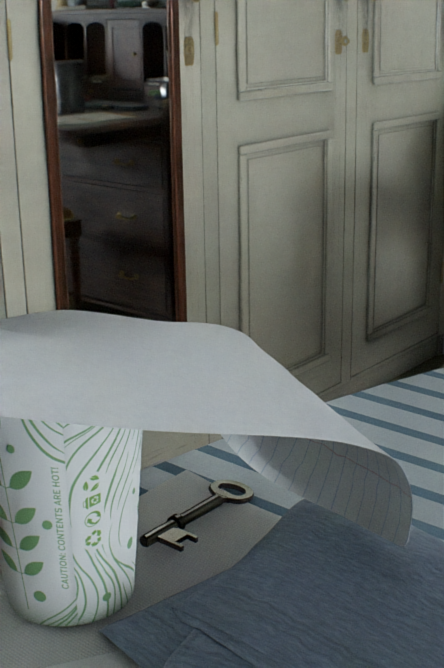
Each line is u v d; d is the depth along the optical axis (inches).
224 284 89.03
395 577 15.04
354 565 15.51
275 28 87.18
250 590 15.22
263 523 18.51
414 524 18.42
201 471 20.68
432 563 15.02
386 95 103.24
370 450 15.74
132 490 15.30
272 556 16.15
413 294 115.65
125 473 14.97
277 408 14.42
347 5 94.94
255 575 15.67
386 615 14.41
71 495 14.44
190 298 85.89
